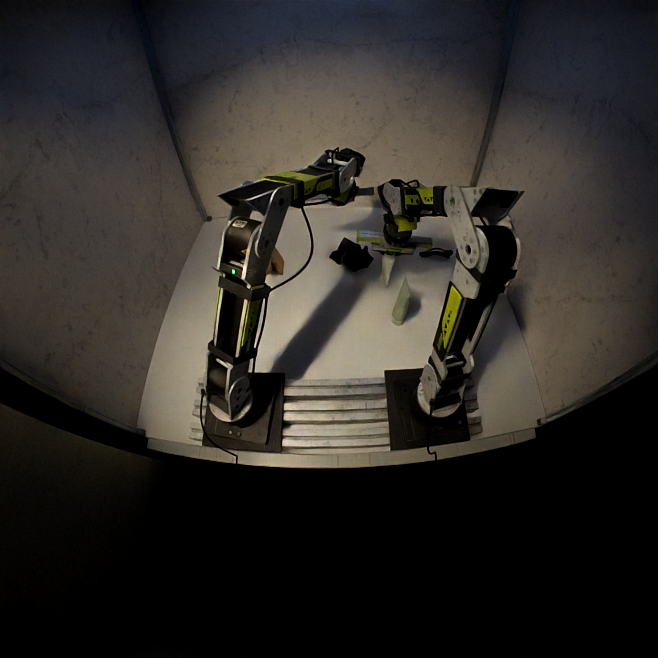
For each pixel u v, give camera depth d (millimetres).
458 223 290
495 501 1125
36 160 247
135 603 297
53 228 333
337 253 860
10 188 210
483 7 331
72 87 257
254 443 542
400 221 512
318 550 1072
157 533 479
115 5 228
